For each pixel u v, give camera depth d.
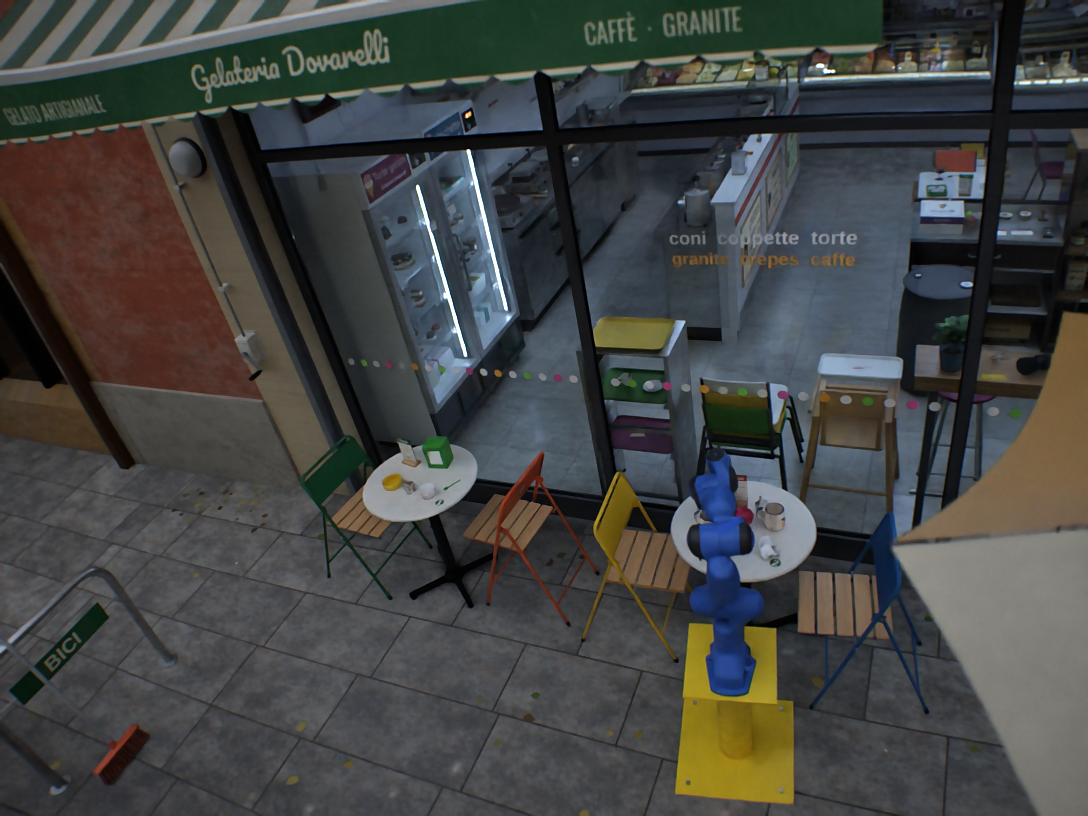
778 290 6.426
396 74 1.981
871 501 4.292
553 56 1.801
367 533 4.080
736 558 3.142
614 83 9.364
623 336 4.030
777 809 3.019
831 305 6.082
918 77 8.245
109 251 4.582
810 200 7.834
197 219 4.125
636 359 5.930
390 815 3.274
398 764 3.472
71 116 2.515
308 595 4.452
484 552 4.487
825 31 1.552
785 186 7.170
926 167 8.062
